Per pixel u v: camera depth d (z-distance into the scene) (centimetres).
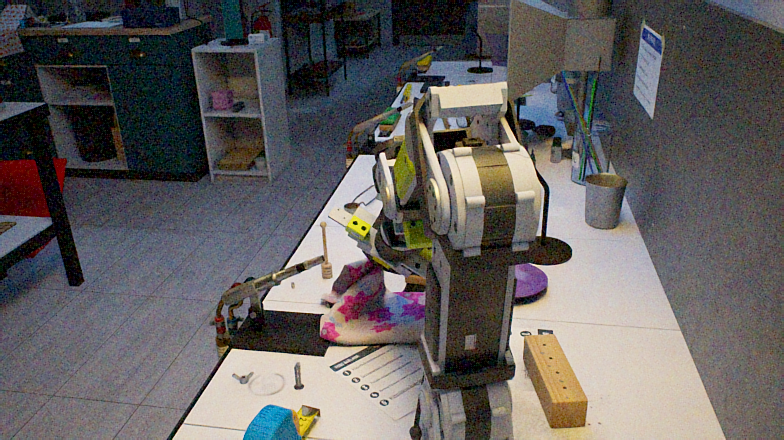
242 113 359.6
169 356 224.0
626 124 145.9
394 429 79.6
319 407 83.6
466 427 58.3
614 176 130.7
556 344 87.5
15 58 360.6
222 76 384.3
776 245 64.8
